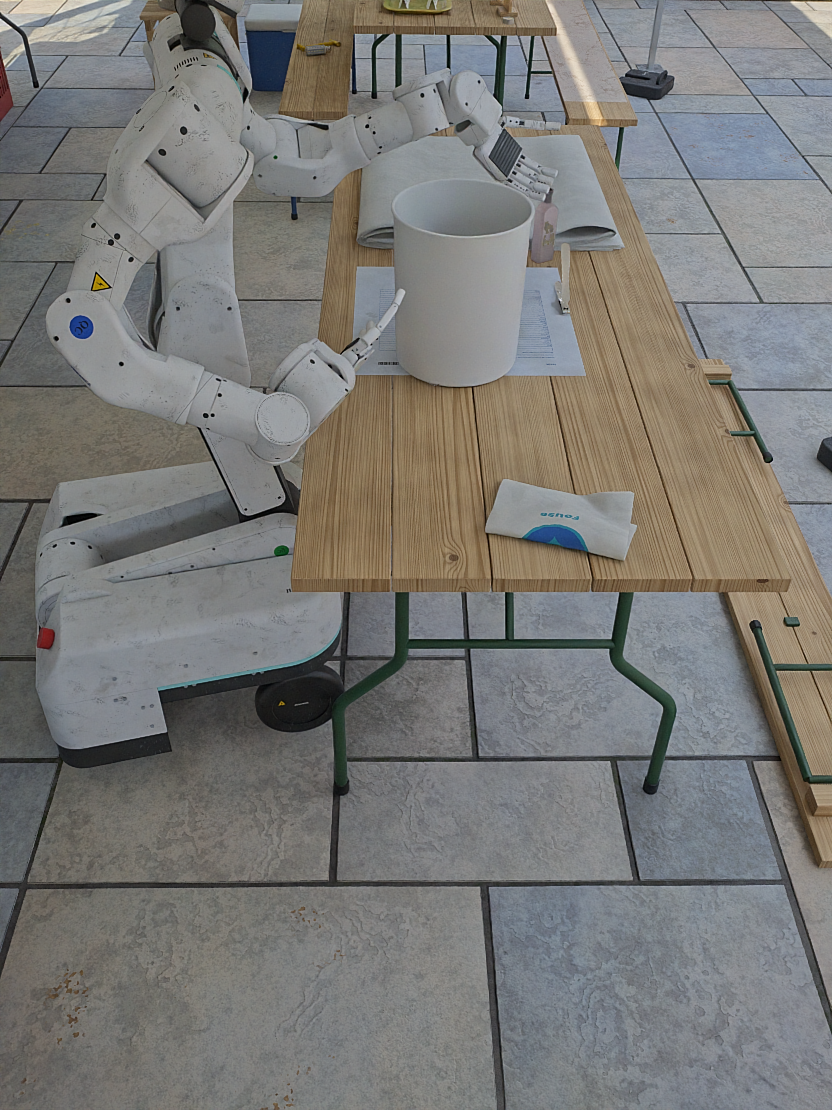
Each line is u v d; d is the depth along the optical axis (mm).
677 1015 1704
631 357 1846
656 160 4577
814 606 2403
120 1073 1623
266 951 1778
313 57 4131
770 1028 1690
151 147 1249
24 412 3010
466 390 1756
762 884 1893
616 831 1968
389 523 1486
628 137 4790
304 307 3514
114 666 1846
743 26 6250
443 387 1762
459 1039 1670
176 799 2009
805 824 1973
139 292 3579
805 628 2349
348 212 2303
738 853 1936
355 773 2061
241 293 3583
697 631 2374
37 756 2083
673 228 4038
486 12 3592
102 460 2840
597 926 1821
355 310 1962
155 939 1792
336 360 1476
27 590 2446
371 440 1641
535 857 1923
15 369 3189
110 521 2032
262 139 1820
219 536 1945
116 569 1926
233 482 1898
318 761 2082
